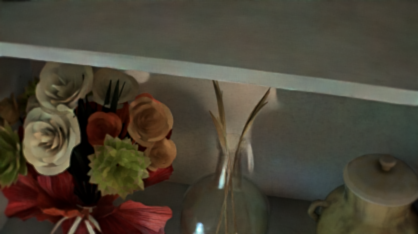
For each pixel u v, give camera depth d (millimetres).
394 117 1014
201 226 1056
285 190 1136
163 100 1071
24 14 704
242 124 1072
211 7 745
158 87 1058
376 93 597
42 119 830
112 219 920
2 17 694
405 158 1055
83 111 872
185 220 1067
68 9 721
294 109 1038
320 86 603
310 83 603
